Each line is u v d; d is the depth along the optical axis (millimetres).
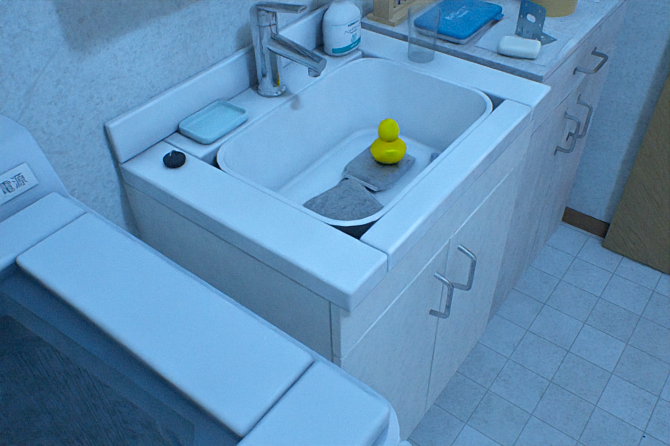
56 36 766
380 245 772
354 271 740
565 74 1199
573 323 1643
